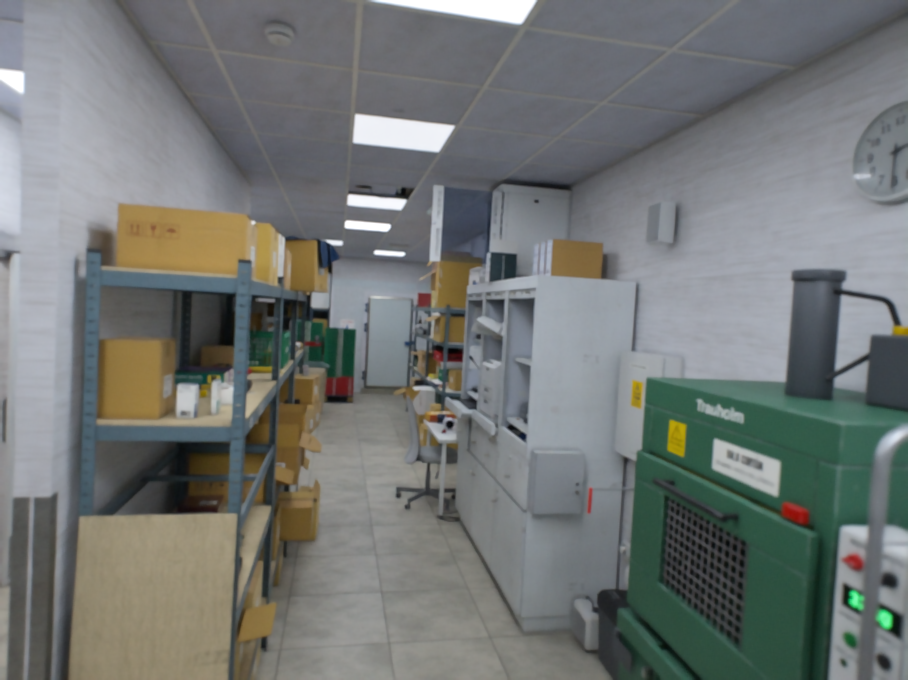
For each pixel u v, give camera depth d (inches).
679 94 106.78
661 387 79.27
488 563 163.83
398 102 118.47
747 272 102.53
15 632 70.88
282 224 314.73
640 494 80.82
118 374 77.27
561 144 140.98
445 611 146.29
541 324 134.85
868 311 79.03
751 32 83.15
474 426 187.42
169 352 82.51
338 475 257.42
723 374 107.53
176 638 76.81
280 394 201.01
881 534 40.92
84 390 74.56
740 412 63.75
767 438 59.66
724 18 79.73
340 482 247.44
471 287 201.18
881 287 77.34
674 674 70.28
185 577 77.16
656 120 120.84
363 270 502.47
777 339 94.86
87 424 74.84
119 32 85.34
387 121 130.95
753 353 100.11
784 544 55.14
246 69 106.16
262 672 118.68
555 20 82.46
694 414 71.79
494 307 183.70
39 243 69.21
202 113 132.55
